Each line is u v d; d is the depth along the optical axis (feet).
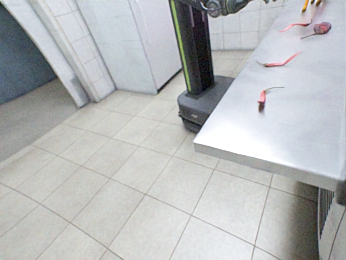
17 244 3.799
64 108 7.466
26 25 5.684
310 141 1.071
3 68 8.647
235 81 1.688
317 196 3.266
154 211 3.614
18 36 8.870
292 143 1.083
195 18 3.817
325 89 1.366
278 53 1.901
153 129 5.422
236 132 1.230
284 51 1.905
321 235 2.421
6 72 8.718
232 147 1.146
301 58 1.739
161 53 6.650
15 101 8.796
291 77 1.556
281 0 6.659
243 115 1.337
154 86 6.677
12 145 6.242
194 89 4.513
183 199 3.668
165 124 5.480
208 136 1.254
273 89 1.488
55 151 5.585
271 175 3.676
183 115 4.723
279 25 2.428
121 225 3.553
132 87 7.264
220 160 4.158
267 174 3.706
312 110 1.241
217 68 7.385
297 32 2.158
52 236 3.714
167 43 6.826
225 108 1.436
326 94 1.326
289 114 1.255
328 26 1.952
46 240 3.691
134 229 3.448
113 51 6.597
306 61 1.685
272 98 1.410
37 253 3.576
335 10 2.313
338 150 1.003
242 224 3.152
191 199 3.635
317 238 2.885
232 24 7.749
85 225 3.709
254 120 1.278
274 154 1.053
